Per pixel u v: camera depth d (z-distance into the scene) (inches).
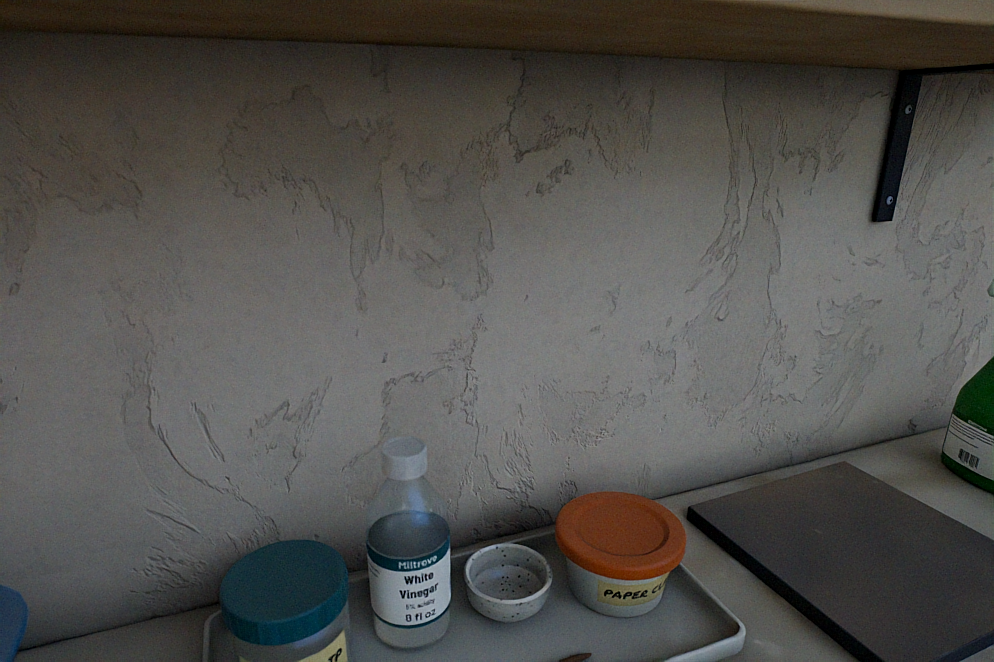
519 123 17.28
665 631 17.07
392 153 16.30
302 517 18.59
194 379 16.24
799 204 21.82
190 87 14.21
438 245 17.53
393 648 16.50
